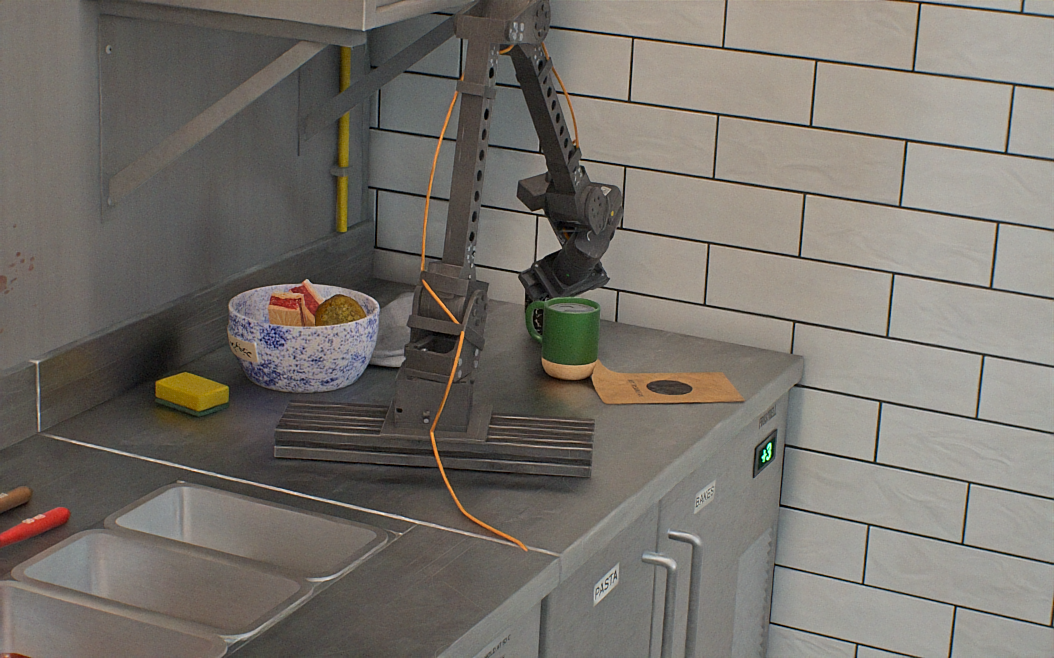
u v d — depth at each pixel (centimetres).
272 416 297.8
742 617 336.9
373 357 320.5
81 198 290.4
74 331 294.0
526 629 255.6
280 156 335.8
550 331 316.5
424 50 327.4
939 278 323.8
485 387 313.7
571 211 314.7
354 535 260.9
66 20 281.0
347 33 270.7
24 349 284.5
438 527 263.0
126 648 234.4
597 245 321.6
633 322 348.3
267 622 233.9
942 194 320.3
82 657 237.4
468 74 279.5
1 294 278.1
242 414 298.0
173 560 251.4
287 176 338.7
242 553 268.8
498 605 241.6
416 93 355.5
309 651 228.3
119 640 234.6
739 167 333.5
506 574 249.9
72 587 253.0
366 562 251.4
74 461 278.1
